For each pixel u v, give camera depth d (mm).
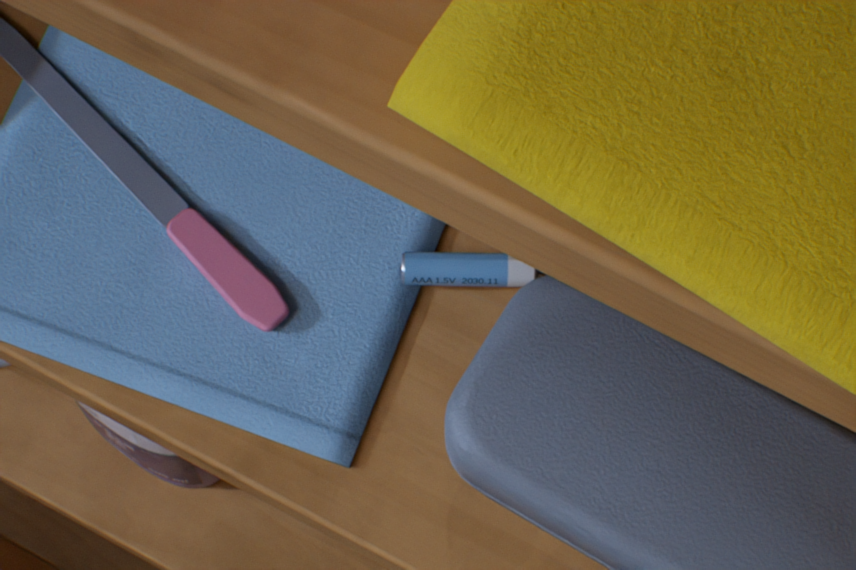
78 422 951
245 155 622
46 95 626
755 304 263
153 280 610
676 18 273
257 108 290
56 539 1270
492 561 588
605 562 562
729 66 271
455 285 606
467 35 272
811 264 263
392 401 602
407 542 589
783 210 264
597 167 267
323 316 607
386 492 594
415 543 589
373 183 294
